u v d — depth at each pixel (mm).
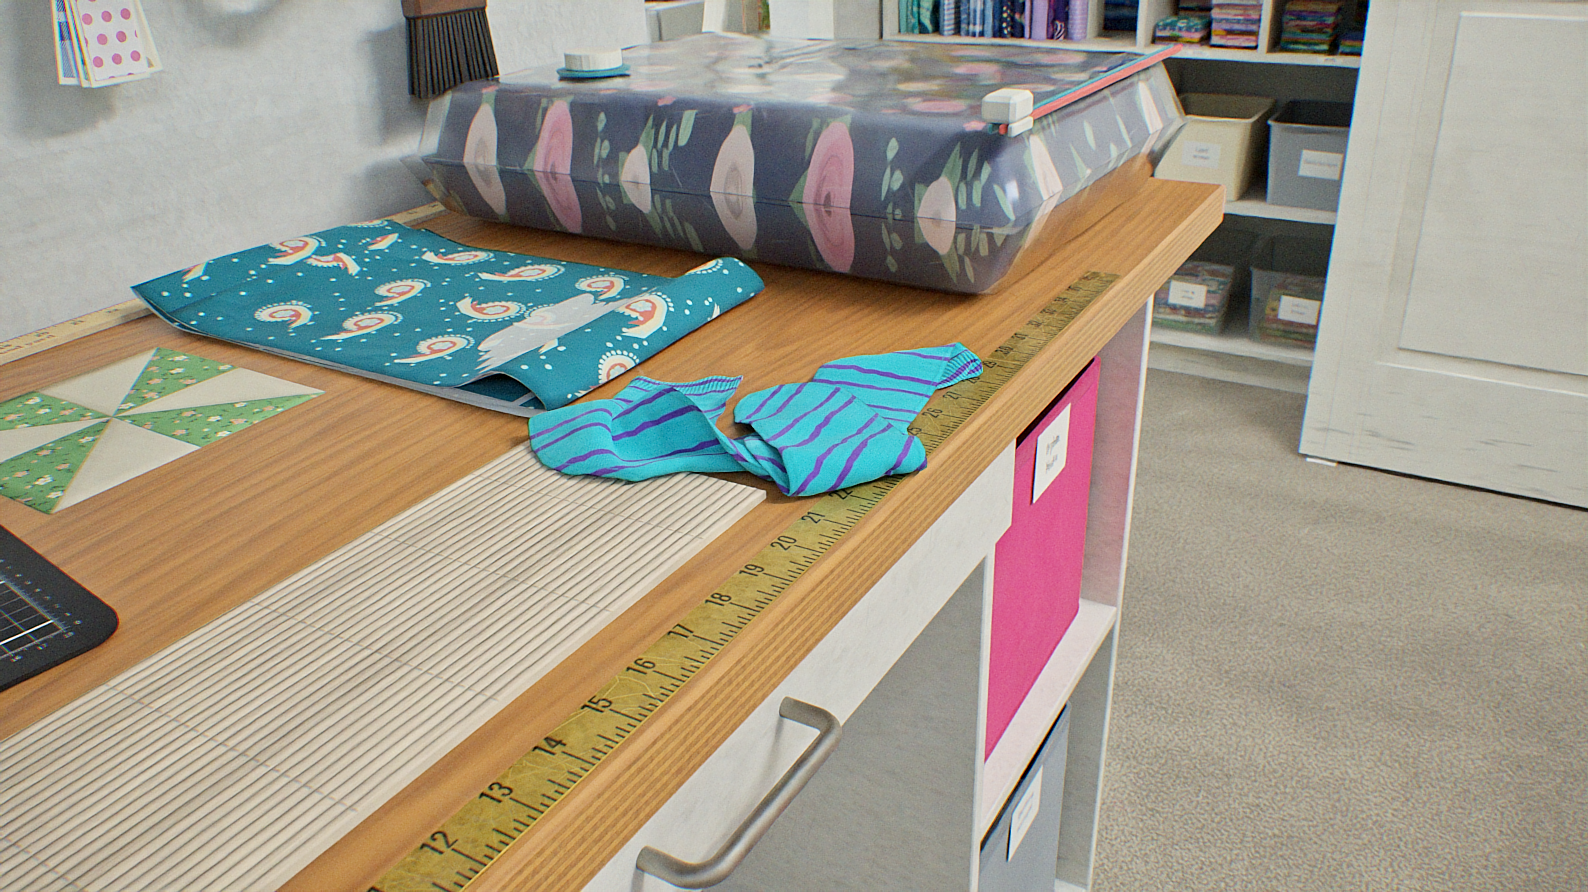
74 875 347
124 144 837
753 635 459
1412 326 2342
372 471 594
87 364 742
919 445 570
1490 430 2339
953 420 626
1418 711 1792
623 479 569
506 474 577
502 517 539
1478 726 1755
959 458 611
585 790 383
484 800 378
